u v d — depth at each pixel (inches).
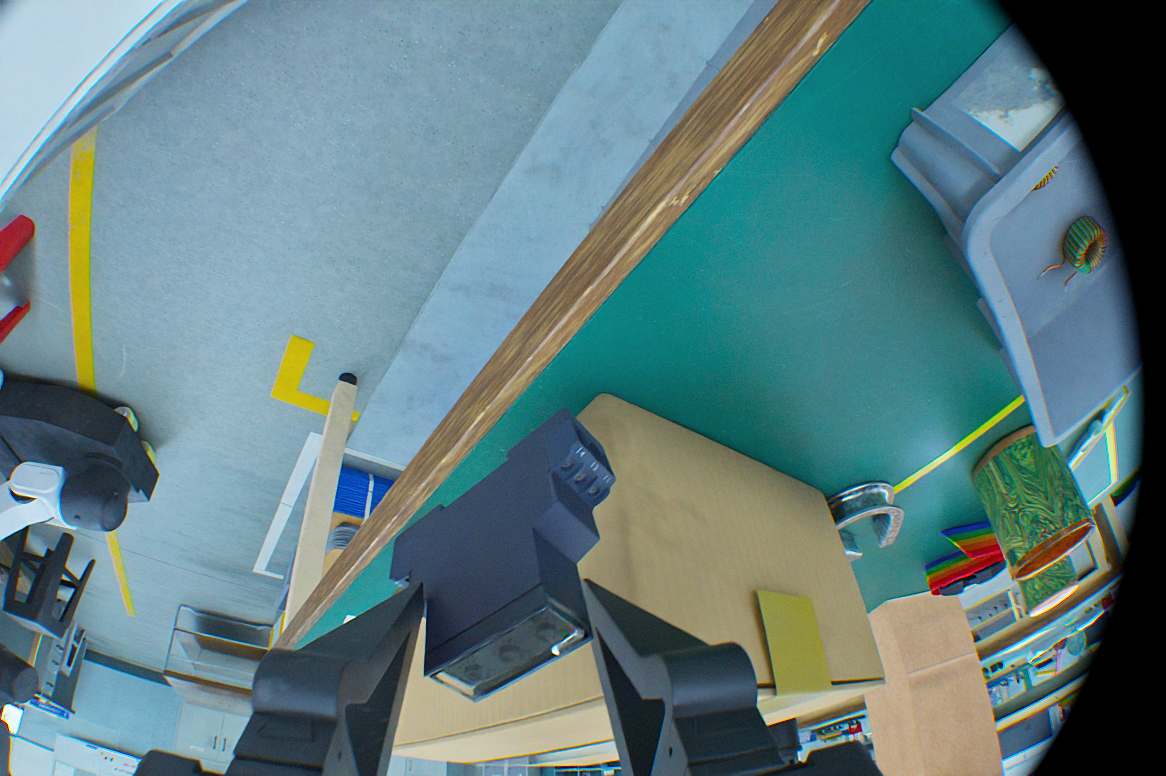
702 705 3.83
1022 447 10.73
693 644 4.77
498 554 6.39
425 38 29.02
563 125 26.80
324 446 45.60
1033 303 7.75
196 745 161.61
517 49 29.67
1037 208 6.14
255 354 49.79
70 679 142.69
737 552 9.24
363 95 31.78
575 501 6.83
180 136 32.65
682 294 8.31
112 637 146.34
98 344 47.94
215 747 164.91
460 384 42.40
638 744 4.88
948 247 6.96
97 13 13.09
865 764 3.01
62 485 49.09
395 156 35.34
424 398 43.63
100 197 35.49
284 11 26.86
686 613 7.71
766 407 10.43
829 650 8.89
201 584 97.64
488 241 32.58
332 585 18.12
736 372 9.66
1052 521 9.26
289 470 64.99
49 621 76.11
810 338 8.95
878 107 5.60
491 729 9.52
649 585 7.67
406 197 37.88
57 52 13.80
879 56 5.05
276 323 46.89
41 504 49.01
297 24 27.64
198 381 52.55
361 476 63.88
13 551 96.04
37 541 89.19
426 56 29.94
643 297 8.38
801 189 6.74
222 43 27.91
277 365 50.99
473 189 37.49
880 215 6.91
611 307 8.54
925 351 9.08
